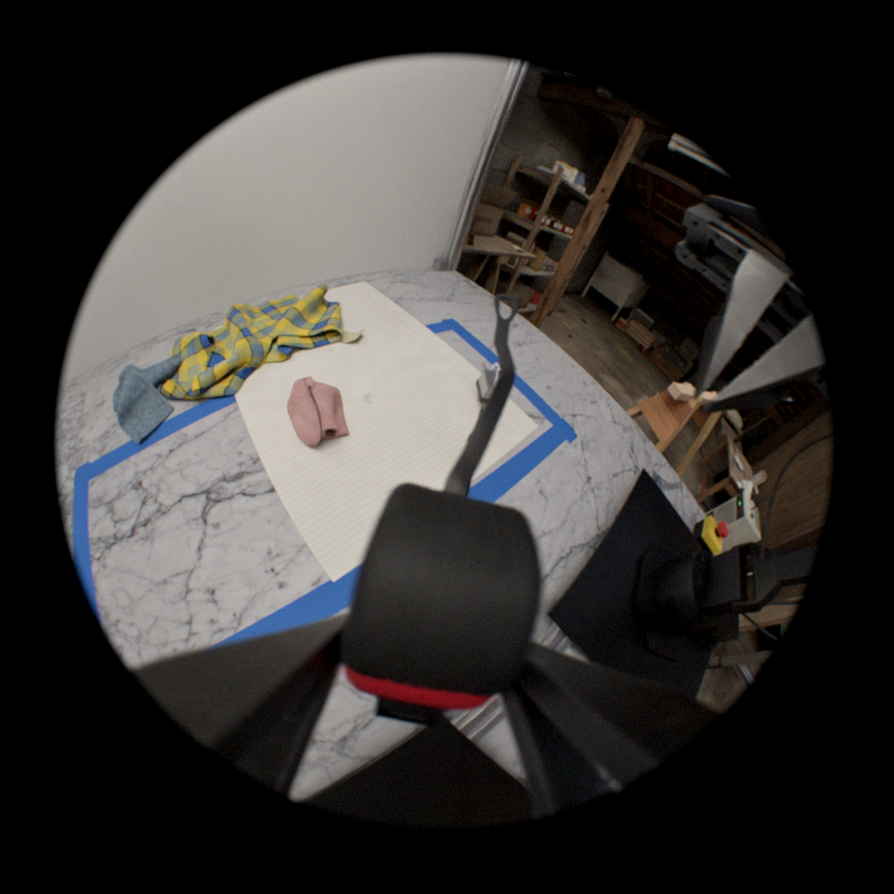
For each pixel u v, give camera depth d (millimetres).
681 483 551
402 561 51
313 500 324
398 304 630
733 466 1382
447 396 484
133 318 314
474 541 59
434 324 610
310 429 345
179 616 183
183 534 237
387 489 361
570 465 470
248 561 254
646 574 325
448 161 507
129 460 248
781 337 68
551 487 431
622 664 245
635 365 2719
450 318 644
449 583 50
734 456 1445
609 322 3352
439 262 799
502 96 355
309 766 137
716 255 90
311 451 360
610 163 837
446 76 280
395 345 531
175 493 258
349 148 361
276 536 284
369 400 436
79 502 178
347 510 330
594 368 2259
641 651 258
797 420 1116
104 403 267
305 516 309
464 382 516
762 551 191
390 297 643
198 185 240
